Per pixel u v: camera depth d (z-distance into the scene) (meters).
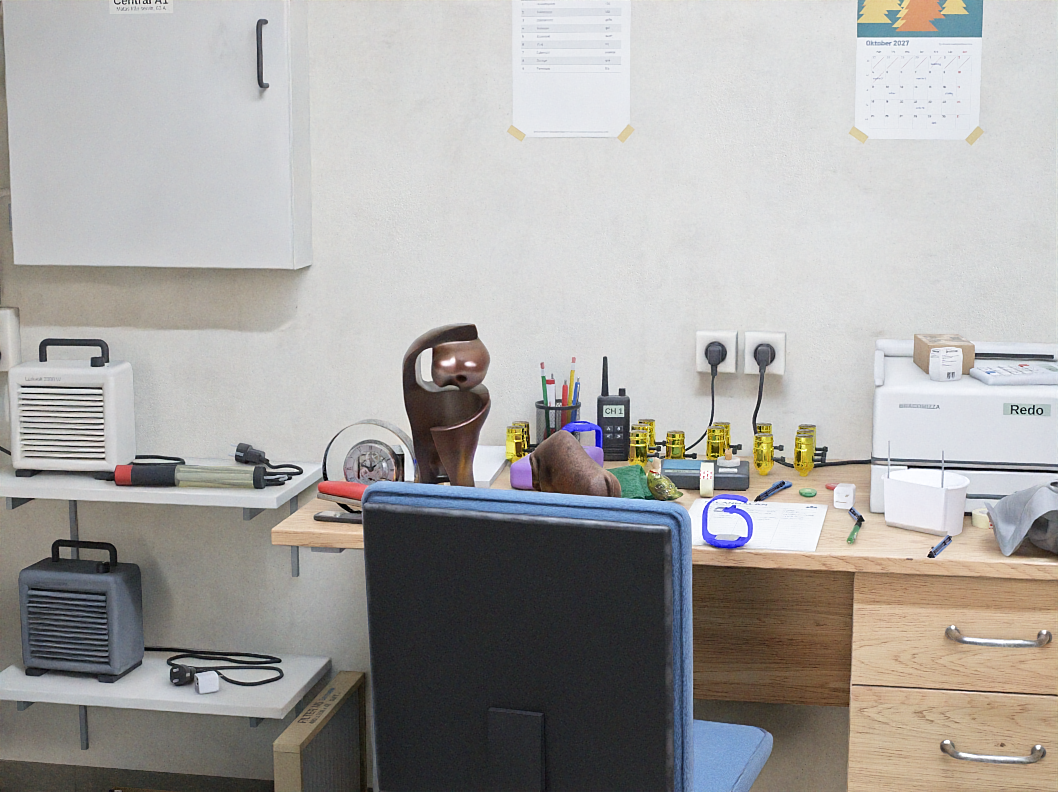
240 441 3.443
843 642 3.127
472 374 2.663
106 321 3.454
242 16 3.181
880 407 2.794
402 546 2.286
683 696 2.245
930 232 3.142
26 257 3.332
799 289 3.201
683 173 3.205
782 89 3.149
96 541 3.534
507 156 3.258
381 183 3.309
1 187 3.449
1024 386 2.781
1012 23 3.059
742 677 3.171
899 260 3.160
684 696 2.245
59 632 3.336
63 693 3.267
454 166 3.279
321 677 3.419
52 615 3.334
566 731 2.276
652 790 2.258
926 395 2.778
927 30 3.086
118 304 3.443
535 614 2.249
